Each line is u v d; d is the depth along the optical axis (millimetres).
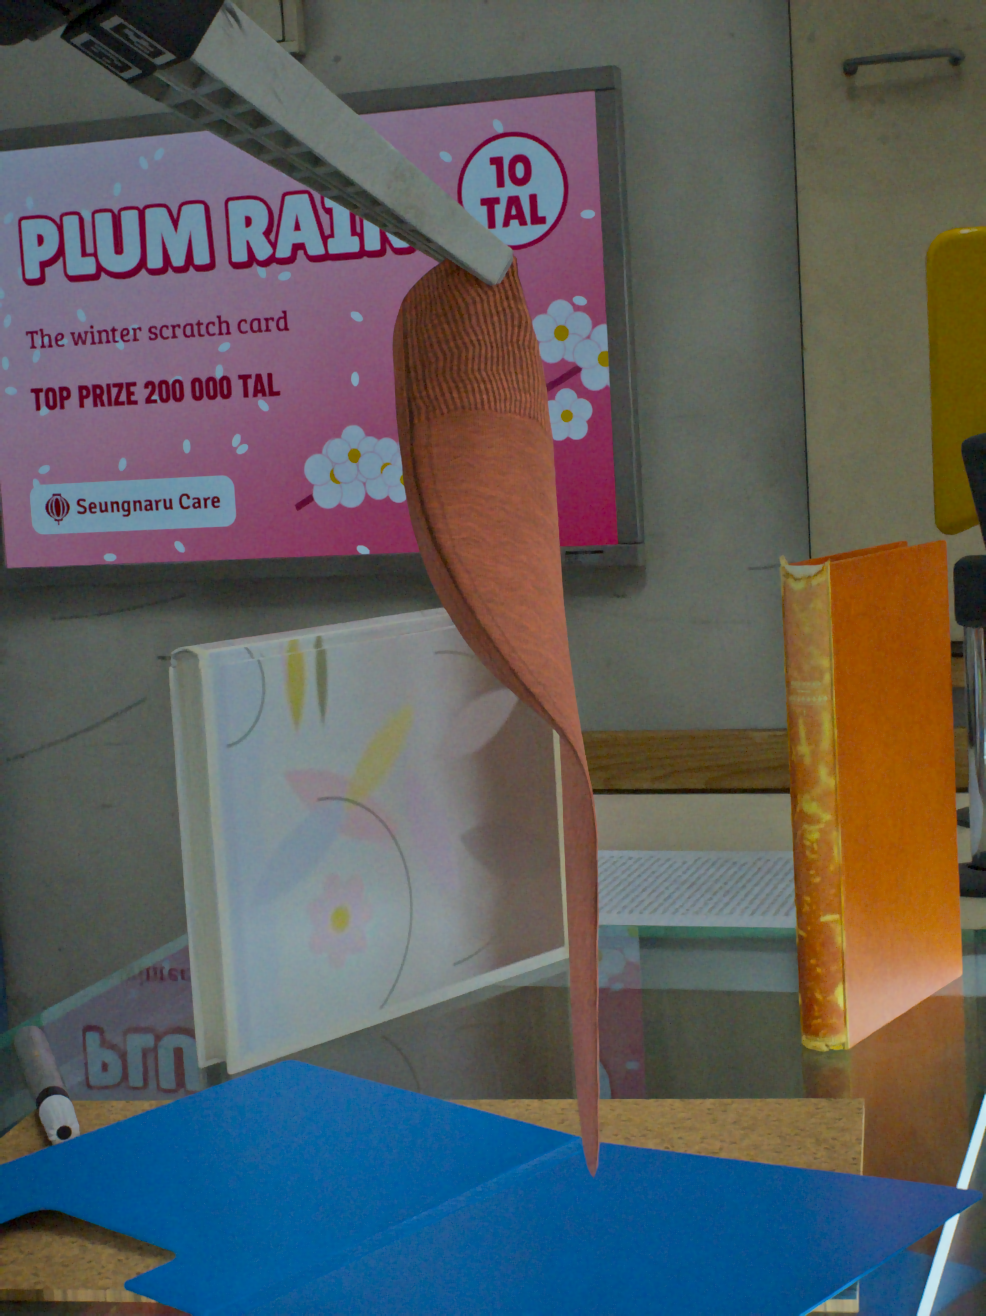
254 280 2860
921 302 2596
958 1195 784
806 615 996
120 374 2932
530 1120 929
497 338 638
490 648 606
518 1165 869
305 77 587
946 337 1430
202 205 2870
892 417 2618
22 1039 1042
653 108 2718
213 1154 884
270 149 622
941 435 1438
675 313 2740
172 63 580
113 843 3060
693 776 2721
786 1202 796
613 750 2748
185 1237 803
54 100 2955
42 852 3095
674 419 2756
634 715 2816
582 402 2750
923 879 1090
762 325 2709
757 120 2682
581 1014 668
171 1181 857
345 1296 747
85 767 3059
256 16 2813
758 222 2696
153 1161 877
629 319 2722
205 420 2904
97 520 2968
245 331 2872
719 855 1467
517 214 2746
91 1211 828
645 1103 943
